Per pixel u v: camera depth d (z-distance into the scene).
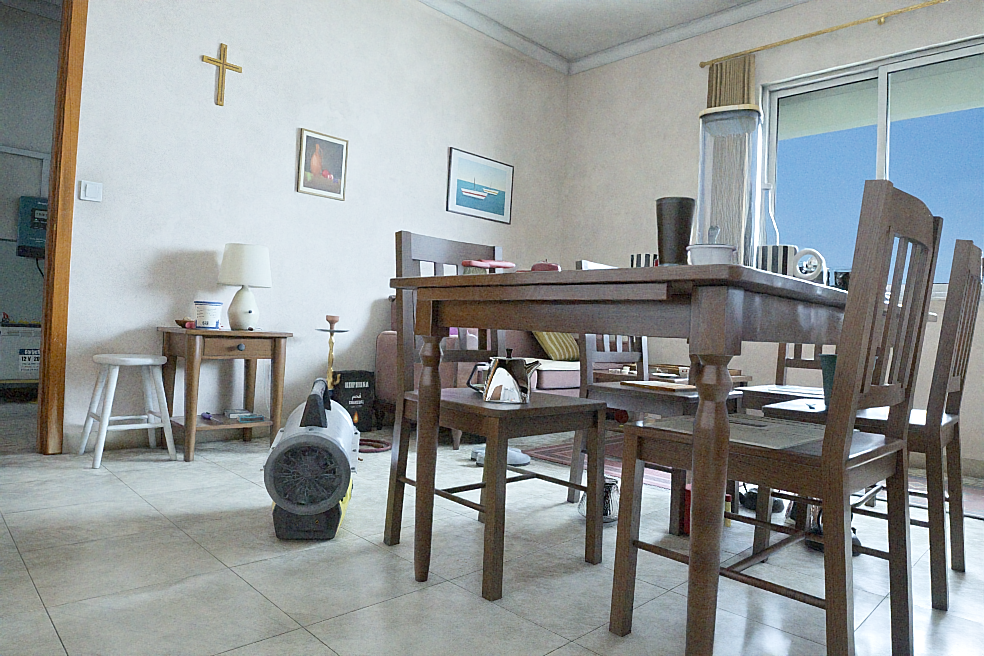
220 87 3.122
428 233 4.116
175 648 1.171
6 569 1.469
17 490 2.115
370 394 3.667
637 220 4.577
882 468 1.204
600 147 4.839
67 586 1.404
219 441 3.161
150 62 2.901
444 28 4.158
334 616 1.343
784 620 1.413
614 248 4.713
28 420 3.437
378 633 1.279
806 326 1.311
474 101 4.369
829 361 1.866
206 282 3.121
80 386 2.742
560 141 5.044
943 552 1.489
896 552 1.264
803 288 1.114
